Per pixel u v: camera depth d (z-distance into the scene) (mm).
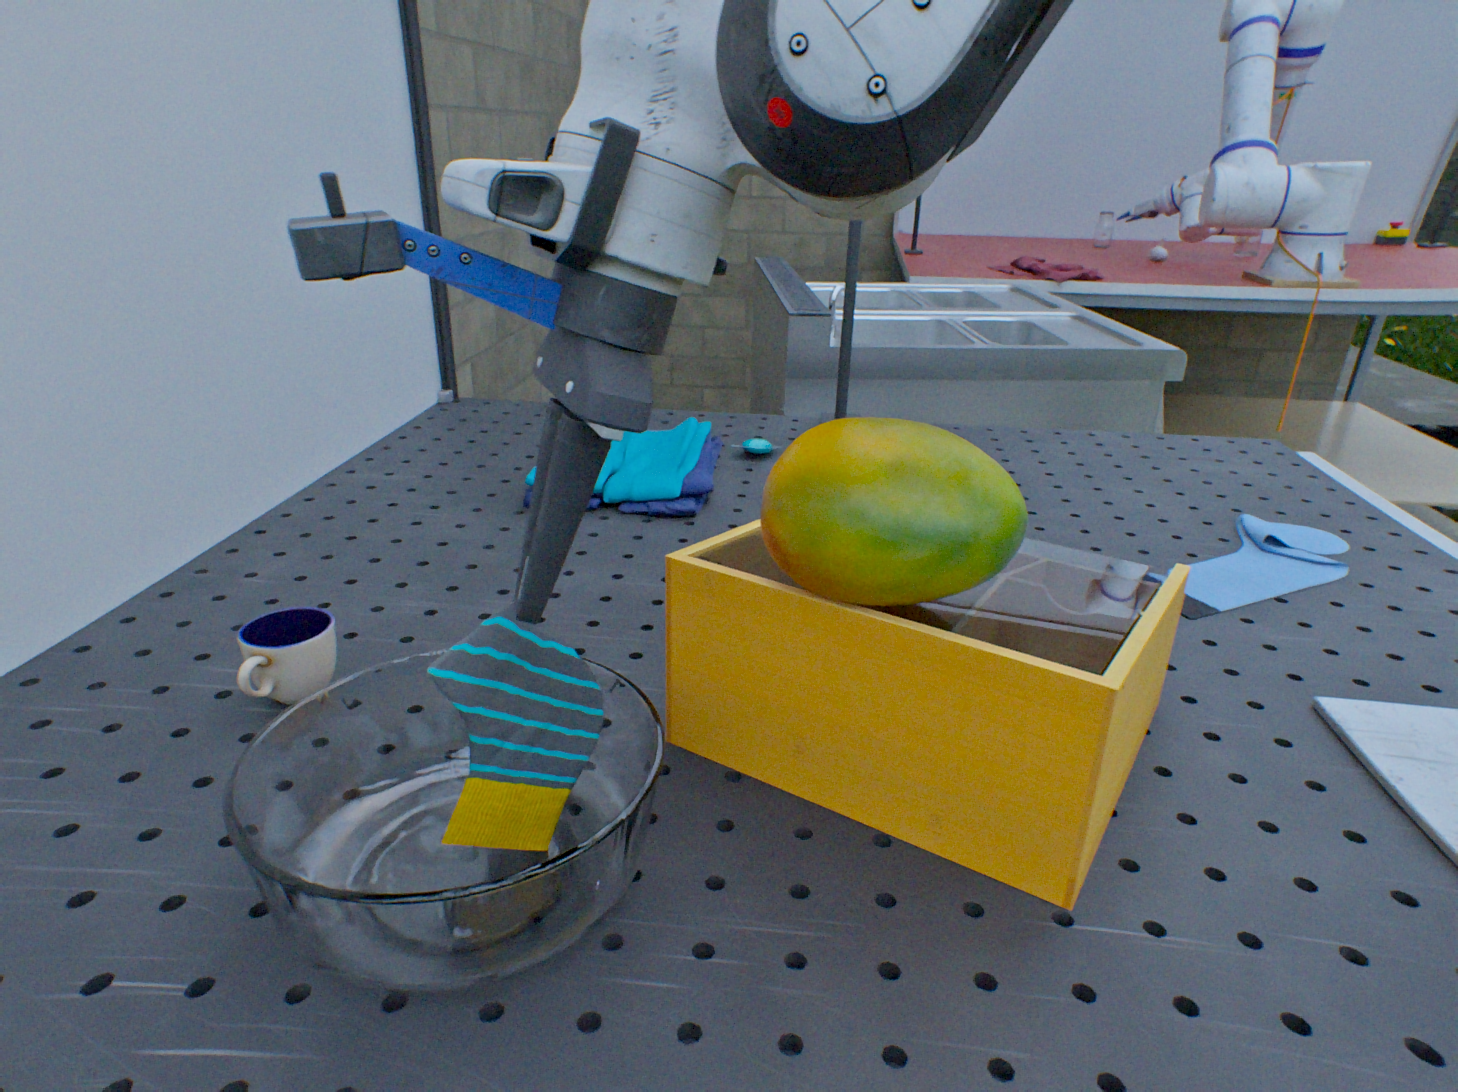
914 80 322
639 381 448
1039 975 510
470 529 1050
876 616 559
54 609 799
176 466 929
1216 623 888
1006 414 1725
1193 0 3430
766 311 2041
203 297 953
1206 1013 493
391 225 405
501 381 2449
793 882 566
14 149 751
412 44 1338
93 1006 487
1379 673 813
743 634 617
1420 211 3602
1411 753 693
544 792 561
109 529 850
